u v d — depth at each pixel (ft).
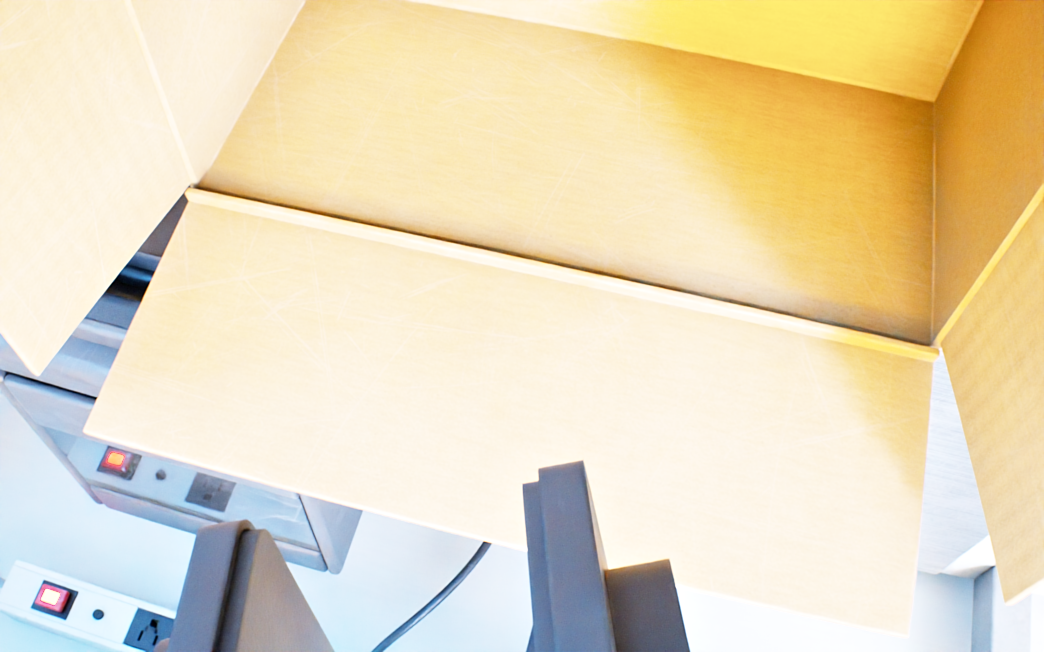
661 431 1.054
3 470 2.741
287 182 1.209
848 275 1.138
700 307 1.111
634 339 1.104
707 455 1.041
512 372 1.089
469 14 1.377
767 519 1.008
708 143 1.247
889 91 1.303
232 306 1.134
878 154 1.241
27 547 2.624
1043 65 0.900
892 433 1.046
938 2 1.168
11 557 2.606
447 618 2.580
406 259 1.157
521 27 1.363
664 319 1.115
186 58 1.100
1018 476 0.900
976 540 2.077
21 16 0.837
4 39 0.828
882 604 0.964
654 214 1.184
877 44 1.247
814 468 1.031
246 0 1.213
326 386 1.086
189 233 1.180
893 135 1.260
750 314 1.097
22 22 0.841
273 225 1.182
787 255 1.153
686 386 1.077
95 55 0.949
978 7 1.155
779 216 1.184
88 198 1.023
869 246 1.161
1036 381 0.871
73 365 1.630
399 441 1.056
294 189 1.203
